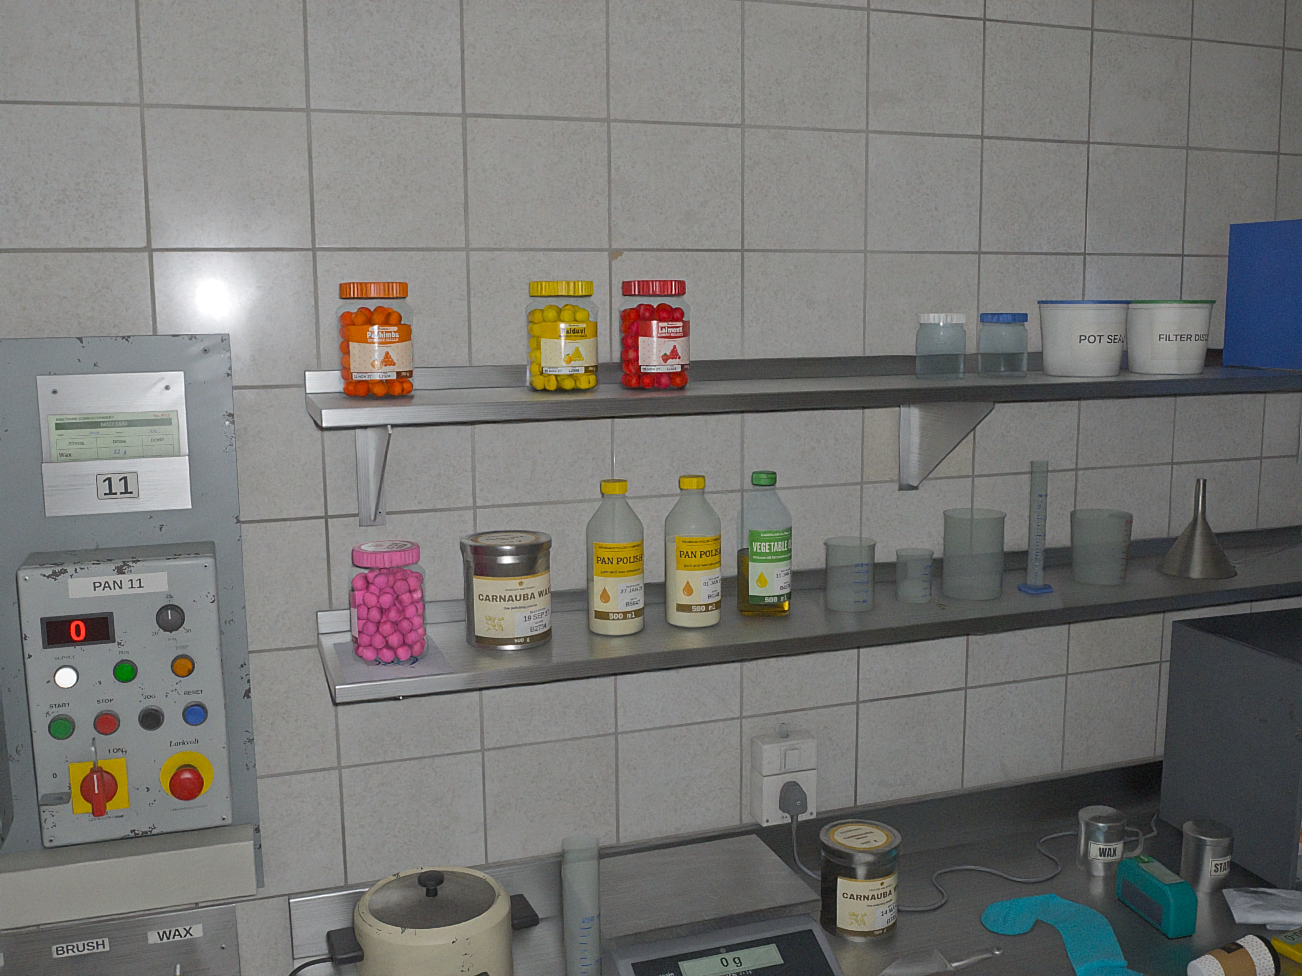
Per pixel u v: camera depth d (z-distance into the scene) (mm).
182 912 1638
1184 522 2109
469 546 1548
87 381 1483
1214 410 2097
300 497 1618
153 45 1483
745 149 1752
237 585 1578
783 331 1811
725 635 1616
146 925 1624
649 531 1786
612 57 1671
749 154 1755
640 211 1715
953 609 1738
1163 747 2166
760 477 1685
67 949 1594
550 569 1745
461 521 1694
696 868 1717
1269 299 1928
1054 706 2072
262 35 1523
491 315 1667
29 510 1484
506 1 1614
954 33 1834
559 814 1803
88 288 1499
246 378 1575
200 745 1483
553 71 1648
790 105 1765
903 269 1861
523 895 1621
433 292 1637
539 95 1646
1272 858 1847
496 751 1757
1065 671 2069
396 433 1648
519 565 1541
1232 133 2029
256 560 1611
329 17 1545
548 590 1585
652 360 1557
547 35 1638
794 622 1678
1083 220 1955
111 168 1488
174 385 1517
